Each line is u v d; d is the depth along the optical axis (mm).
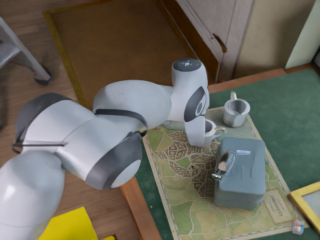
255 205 1163
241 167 1139
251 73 1795
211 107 1421
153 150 1315
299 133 1359
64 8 2636
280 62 1544
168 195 1223
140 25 2550
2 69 2326
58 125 649
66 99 694
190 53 2411
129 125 693
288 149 1322
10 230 669
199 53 2327
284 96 1451
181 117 1001
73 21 2563
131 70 2329
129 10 2630
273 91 1465
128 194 1226
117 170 633
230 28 1853
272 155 1308
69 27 2531
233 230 1162
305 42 1425
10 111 2154
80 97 2212
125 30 2522
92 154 634
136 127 716
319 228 1150
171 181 1250
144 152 1311
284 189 1238
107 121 679
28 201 628
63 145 639
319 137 1350
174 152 1311
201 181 1251
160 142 1333
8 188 621
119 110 680
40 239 1162
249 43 1721
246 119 1391
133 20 2576
